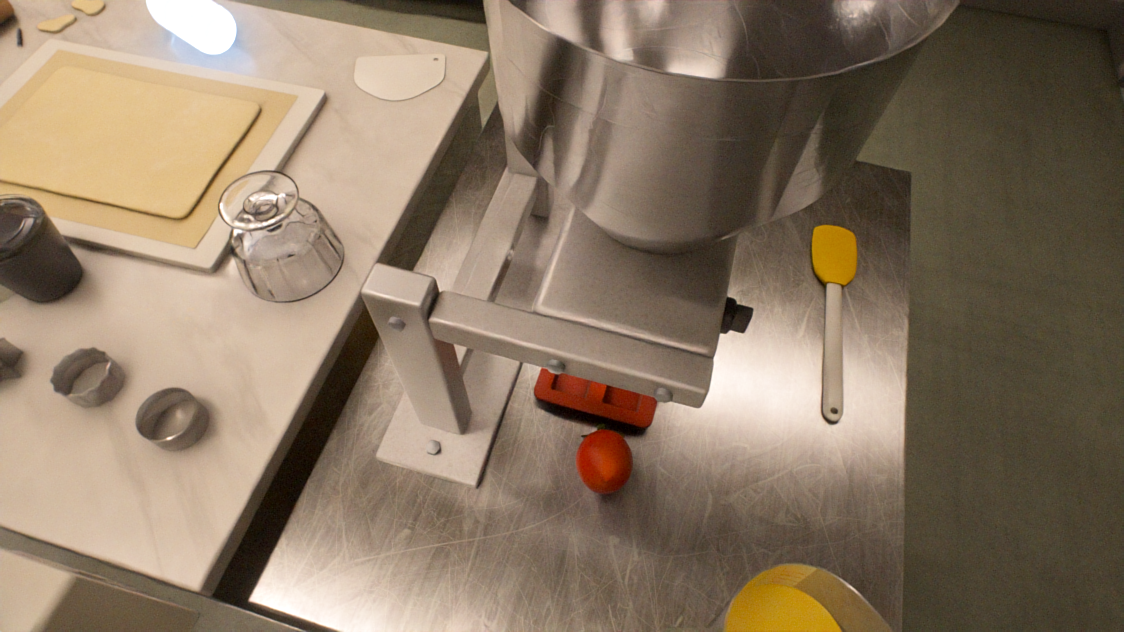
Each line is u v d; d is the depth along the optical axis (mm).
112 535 593
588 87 322
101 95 863
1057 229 1880
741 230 410
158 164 801
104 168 796
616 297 498
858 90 316
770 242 835
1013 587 1380
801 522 655
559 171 391
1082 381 1631
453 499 664
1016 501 1474
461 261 815
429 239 832
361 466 680
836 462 687
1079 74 2230
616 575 628
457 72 921
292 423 658
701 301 497
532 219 835
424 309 480
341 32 964
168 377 675
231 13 985
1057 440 1550
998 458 1526
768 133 323
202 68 902
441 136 857
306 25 972
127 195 775
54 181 785
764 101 304
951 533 1437
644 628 604
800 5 488
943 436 1553
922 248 1840
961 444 1543
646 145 337
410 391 618
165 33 959
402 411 699
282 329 705
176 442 621
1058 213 1911
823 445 697
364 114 876
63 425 647
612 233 481
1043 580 1388
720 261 516
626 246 522
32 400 660
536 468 681
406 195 804
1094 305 1748
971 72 2230
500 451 690
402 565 630
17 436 641
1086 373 1643
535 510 659
